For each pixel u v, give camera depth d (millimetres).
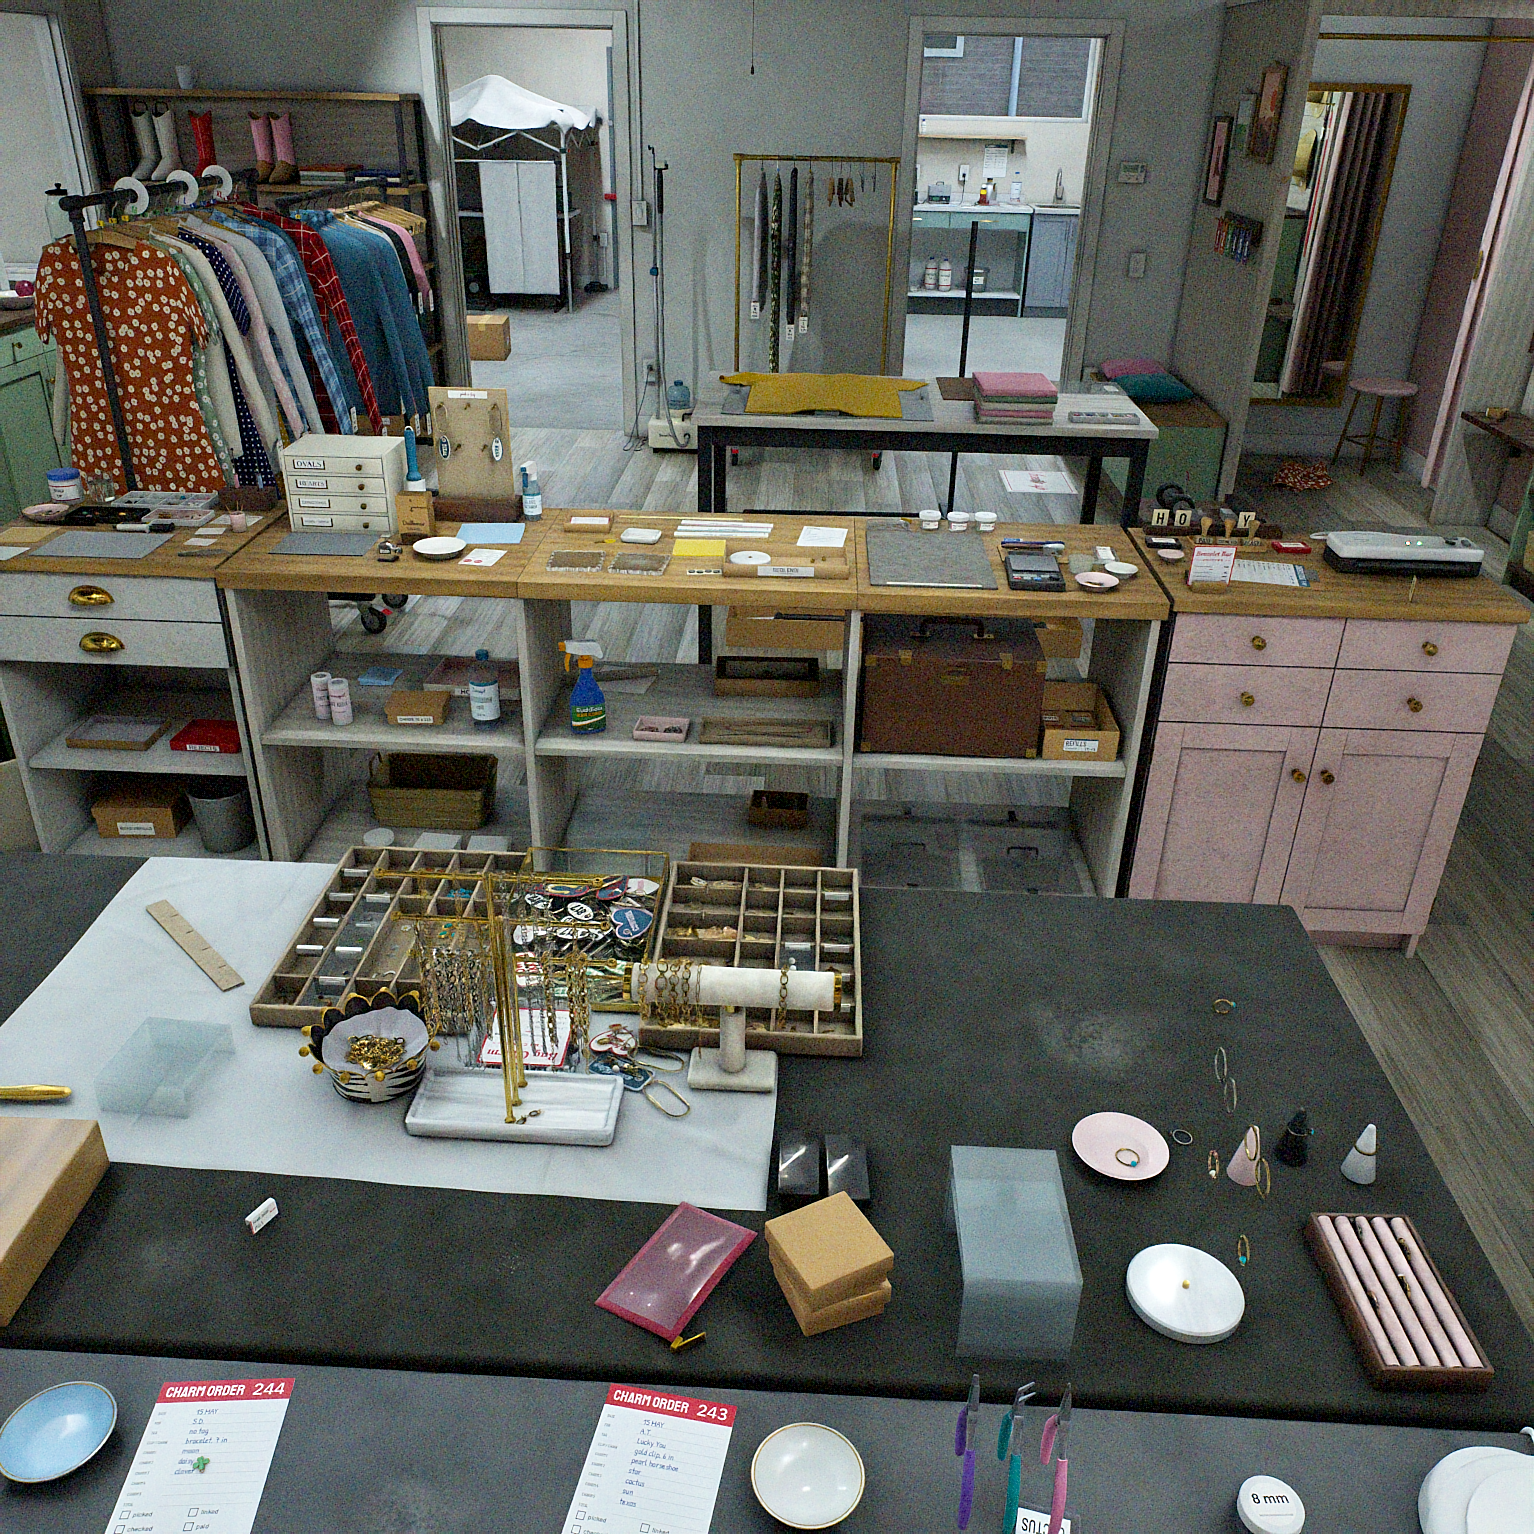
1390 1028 2939
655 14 6657
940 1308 1154
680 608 5183
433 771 3528
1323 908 3107
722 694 3250
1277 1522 954
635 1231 1225
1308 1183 1294
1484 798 3904
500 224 11256
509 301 12086
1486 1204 2478
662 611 5151
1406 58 6581
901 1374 1095
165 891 1716
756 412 4290
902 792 3874
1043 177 11730
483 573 2826
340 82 6873
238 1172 1282
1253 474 7131
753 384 4676
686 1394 1074
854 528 3160
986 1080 1419
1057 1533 933
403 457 3095
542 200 11143
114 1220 1226
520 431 7702
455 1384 1078
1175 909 1721
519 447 7372
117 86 6935
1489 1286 1186
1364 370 7281
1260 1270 1198
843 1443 1021
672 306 7308
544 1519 979
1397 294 7091
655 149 6945
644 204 7038
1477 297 6062
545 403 8368
